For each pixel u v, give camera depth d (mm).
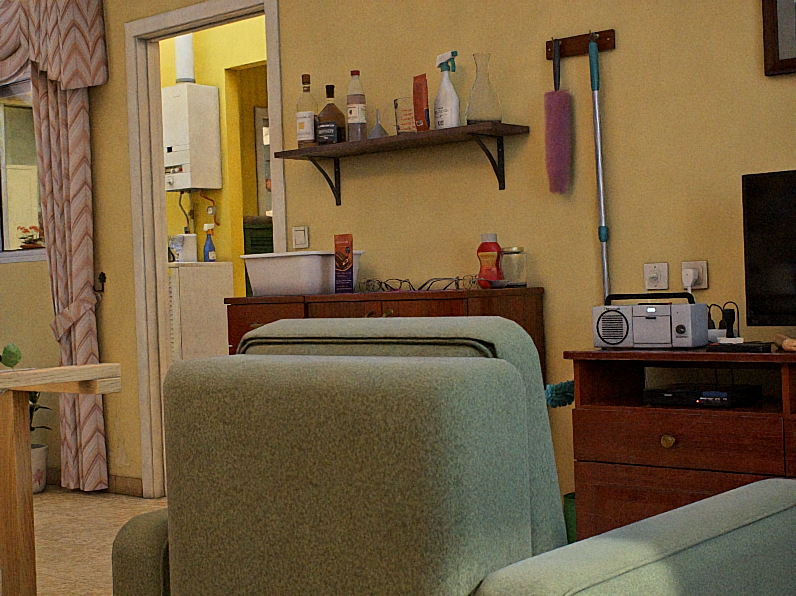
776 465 3102
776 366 3488
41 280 5963
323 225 4712
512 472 1393
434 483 1339
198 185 7132
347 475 1422
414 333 1508
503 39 4135
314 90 4719
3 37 5582
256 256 4378
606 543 1430
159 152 5501
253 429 1525
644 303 3446
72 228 5552
